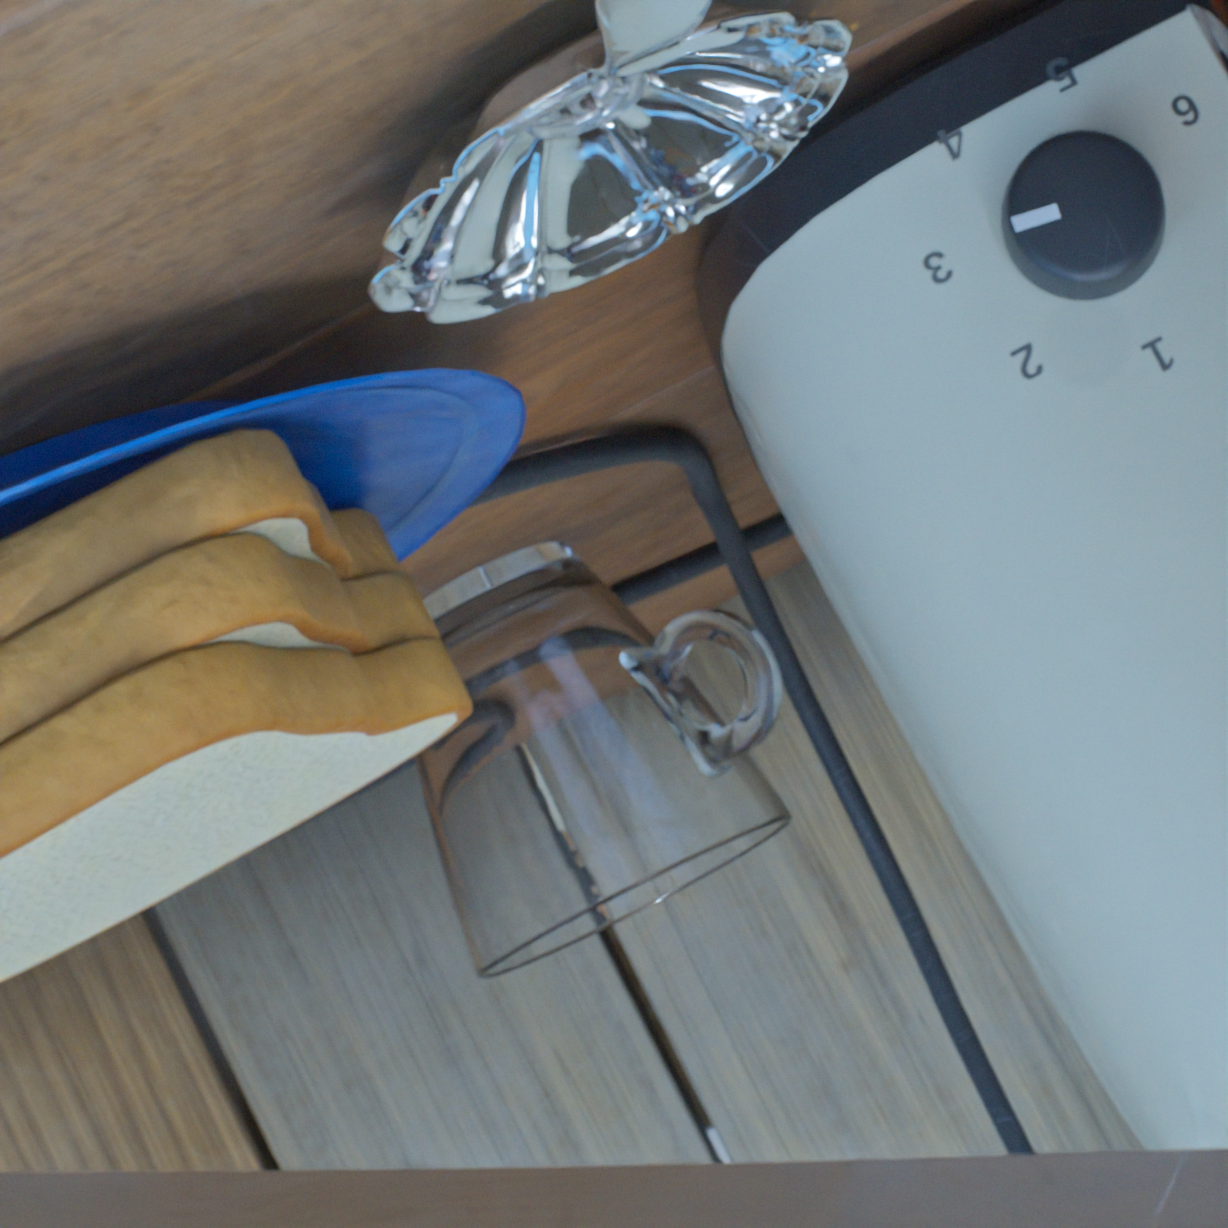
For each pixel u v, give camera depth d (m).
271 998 0.904
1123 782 0.443
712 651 0.912
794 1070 0.889
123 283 0.389
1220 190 0.446
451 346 0.495
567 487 0.642
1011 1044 0.885
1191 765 0.438
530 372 0.536
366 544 0.501
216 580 0.412
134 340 0.413
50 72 0.317
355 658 0.471
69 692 0.408
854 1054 0.888
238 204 0.383
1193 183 0.447
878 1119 0.885
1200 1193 0.094
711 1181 0.095
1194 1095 0.456
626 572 0.775
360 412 0.456
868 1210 0.093
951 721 0.477
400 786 0.913
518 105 0.369
